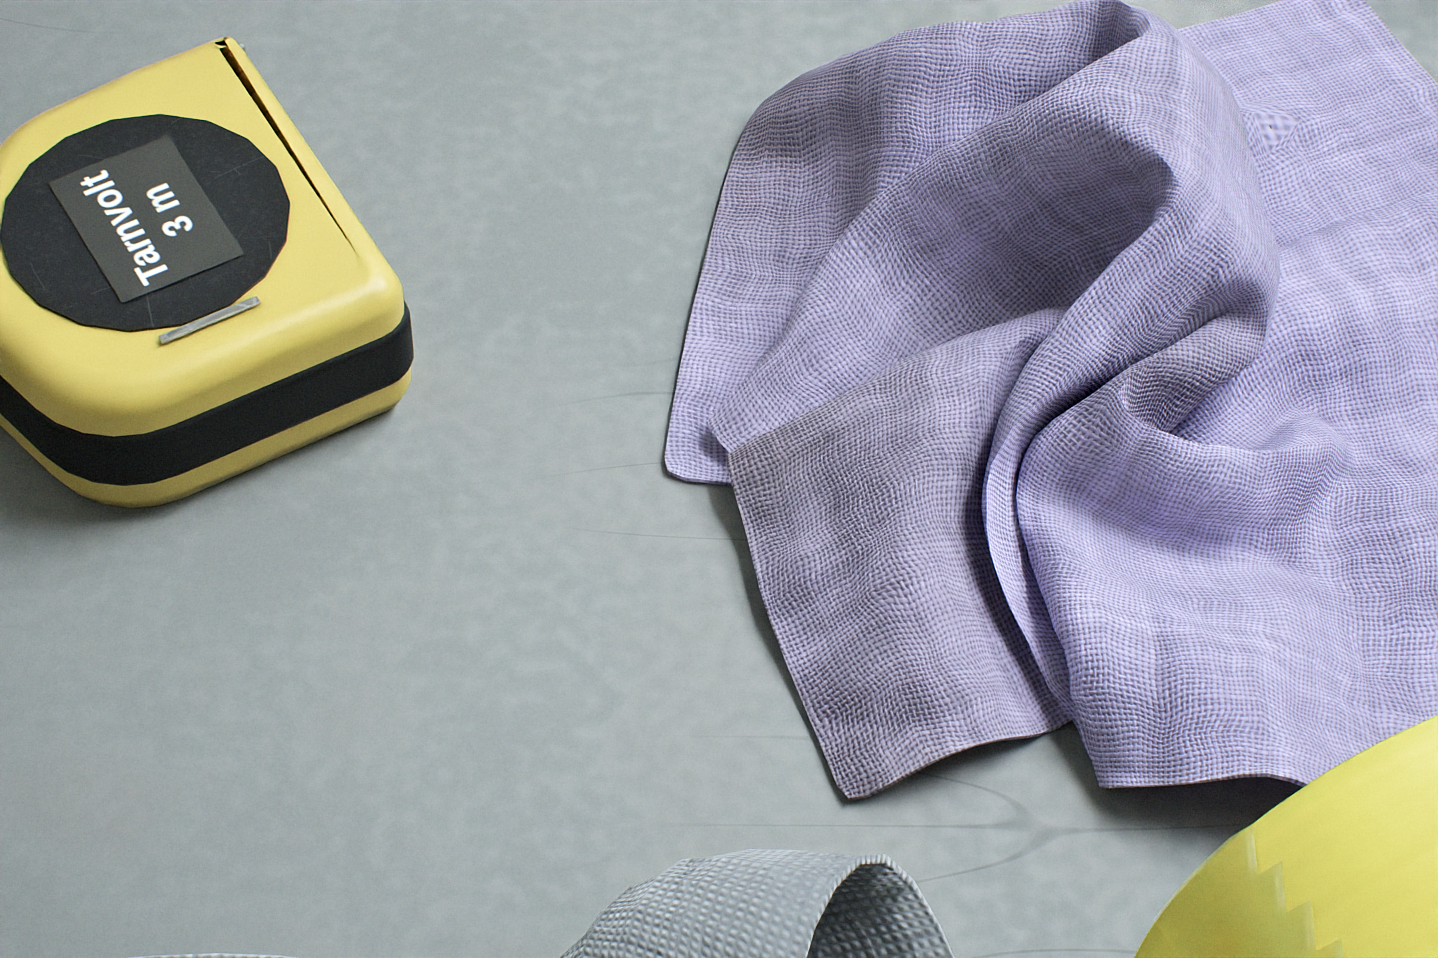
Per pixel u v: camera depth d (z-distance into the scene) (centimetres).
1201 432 53.3
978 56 55.0
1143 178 52.0
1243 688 49.7
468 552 52.9
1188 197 51.1
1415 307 54.6
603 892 49.2
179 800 50.1
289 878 49.3
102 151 53.7
